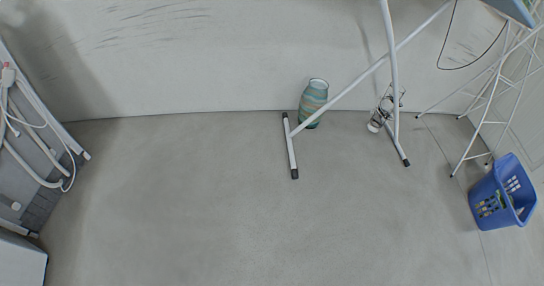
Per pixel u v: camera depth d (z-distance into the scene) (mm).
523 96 517
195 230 592
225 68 786
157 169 740
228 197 686
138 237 541
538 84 375
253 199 687
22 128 330
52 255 368
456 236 530
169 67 744
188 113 974
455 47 662
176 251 533
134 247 513
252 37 681
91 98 793
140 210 611
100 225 534
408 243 553
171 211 628
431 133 965
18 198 307
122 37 584
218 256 540
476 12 465
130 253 494
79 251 434
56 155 522
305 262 538
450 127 1019
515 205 452
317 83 820
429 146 890
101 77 708
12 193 279
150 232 562
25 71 493
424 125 1008
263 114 988
